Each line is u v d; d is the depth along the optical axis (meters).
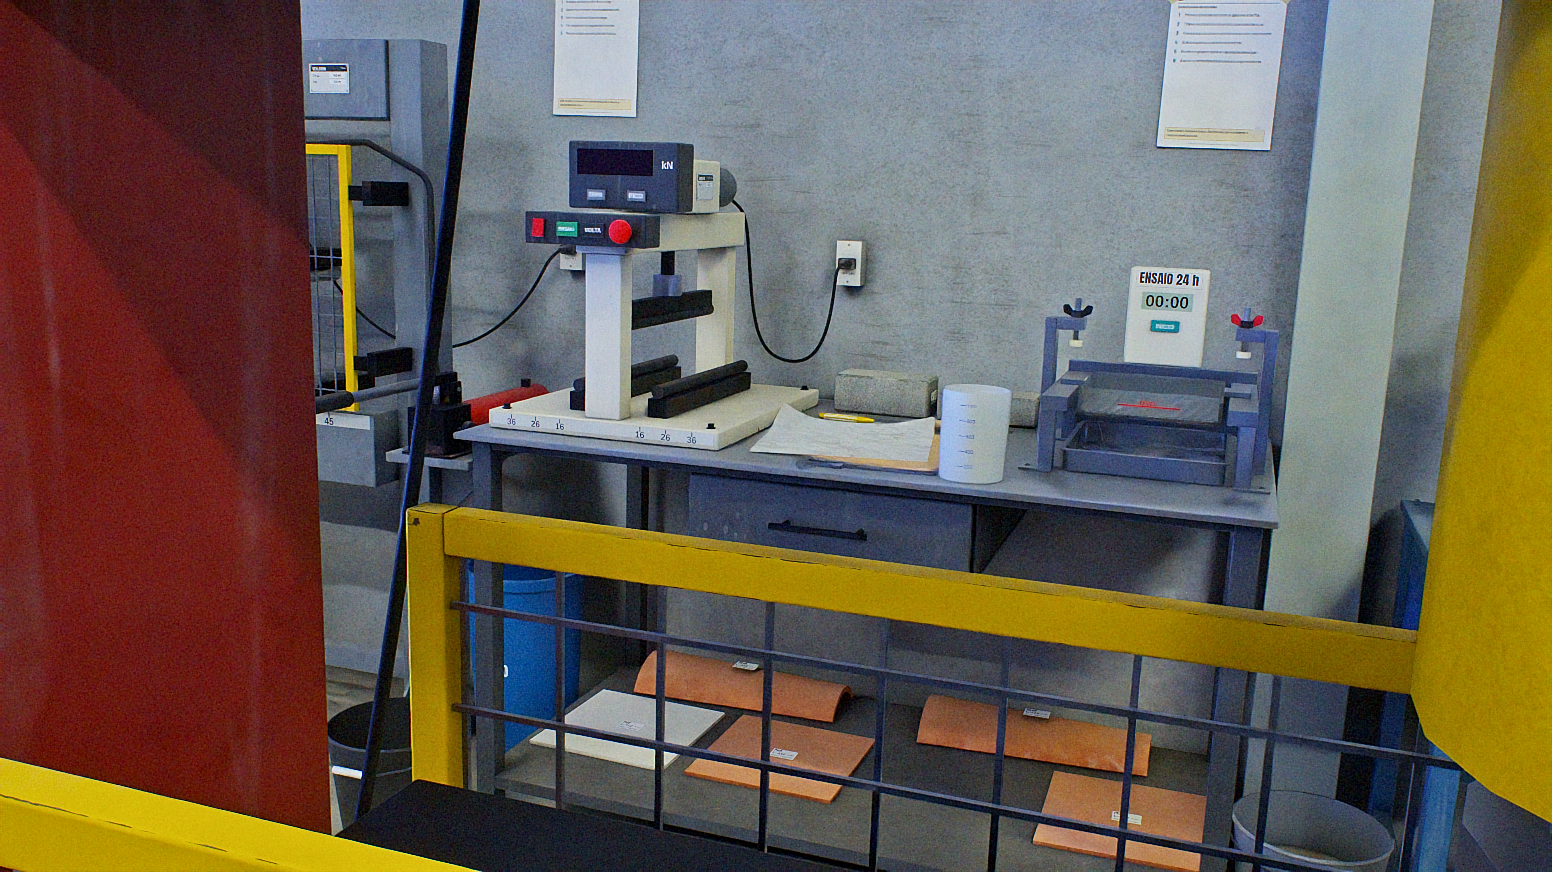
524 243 3.040
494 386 3.136
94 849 0.296
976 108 2.632
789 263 2.825
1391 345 2.328
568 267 2.961
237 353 0.495
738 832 2.283
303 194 0.521
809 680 2.831
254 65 0.489
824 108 2.740
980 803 0.517
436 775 0.600
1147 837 0.494
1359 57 2.265
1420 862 1.933
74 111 0.417
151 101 0.445
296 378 0.527
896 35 2.662
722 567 0.531
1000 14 2.584
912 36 2.651
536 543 0.560
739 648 0.540
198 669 0.491
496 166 3.031
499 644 2.414
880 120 2.703
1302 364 2.383
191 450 0.477
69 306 0.422
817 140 2.757
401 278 2.737
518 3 2.940
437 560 0.579
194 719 0.492
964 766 2.553
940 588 0.500
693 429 2.224
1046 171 2.606
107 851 0.295
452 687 0.596
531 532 0.560
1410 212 2.395
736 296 2.881
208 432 0.485
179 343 0.467
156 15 0.444
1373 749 0.460
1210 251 2.526
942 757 2.591
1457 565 0.302
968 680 2.849
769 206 2.819
